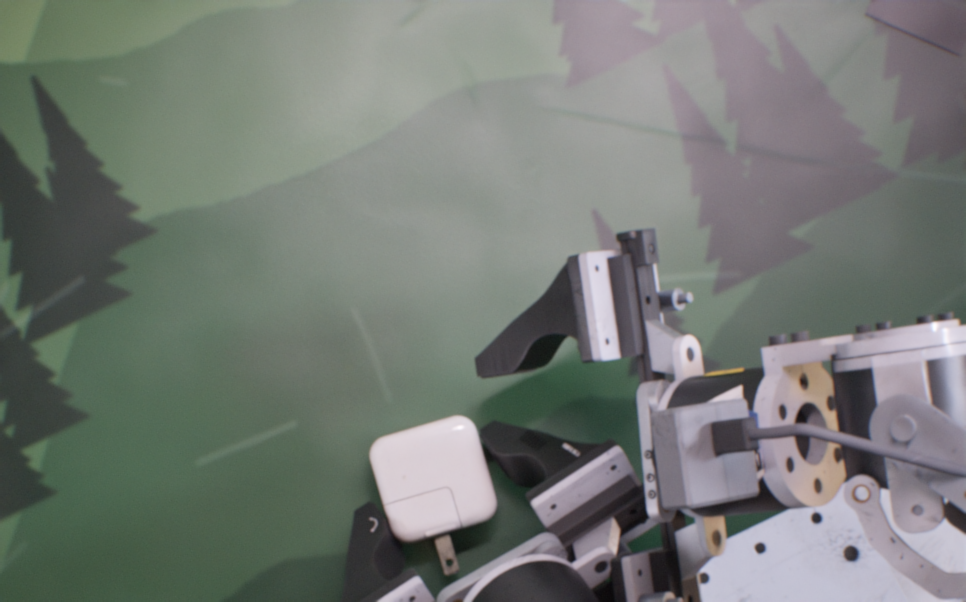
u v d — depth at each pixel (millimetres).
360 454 1069
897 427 862
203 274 1072
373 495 1068
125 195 1073
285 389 1070
